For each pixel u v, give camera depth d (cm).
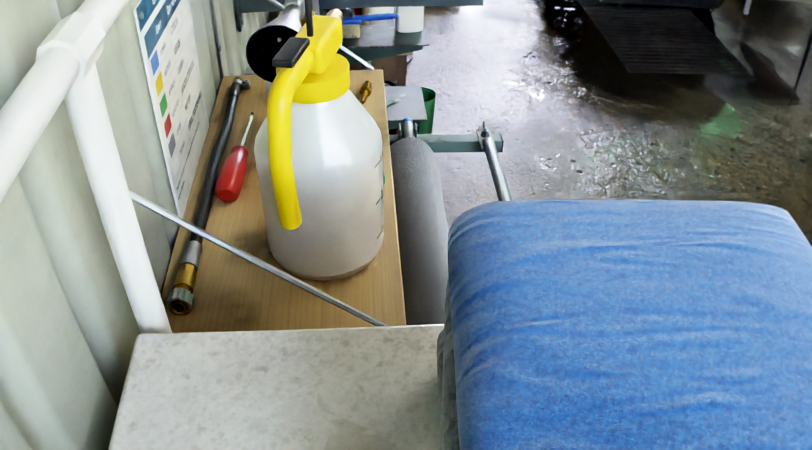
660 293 33.5
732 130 412.5
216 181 84.1
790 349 30.5
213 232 76.7
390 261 73.2
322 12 256.7
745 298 33.1
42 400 41.7
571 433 27.4
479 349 31.9
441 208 109.6
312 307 68.1
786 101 444.1
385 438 44.4
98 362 54.7
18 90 32.7
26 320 40.1
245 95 100.3
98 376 51.5
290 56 54.1
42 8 42.7
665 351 30.6
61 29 37.4
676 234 36.9
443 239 101.5
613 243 36.4
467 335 33.2
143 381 47.6
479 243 37.1
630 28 527.2
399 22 225.6
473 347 32.2
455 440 34.1
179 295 65.8
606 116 420.7
